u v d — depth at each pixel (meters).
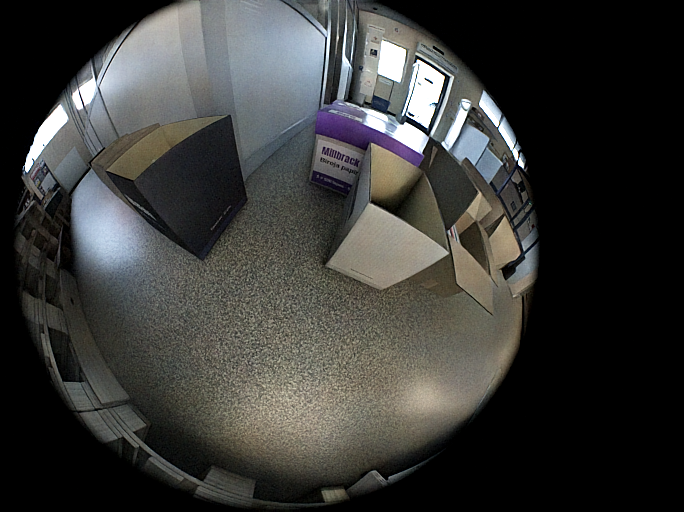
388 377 0.228
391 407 0.172
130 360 0.233
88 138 0.705
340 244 0.284
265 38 0.165
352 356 0.274
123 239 0.438
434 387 0.153
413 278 0.340
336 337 0.300
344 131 0.316
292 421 0.197
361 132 0.292
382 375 0.235
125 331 0.276
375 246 0.234
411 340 0.266
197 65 0.142
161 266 0.386
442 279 0.262
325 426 0.180
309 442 0.153
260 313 0.333
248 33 0.120
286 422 0.196
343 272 0.364
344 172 0.431
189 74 0.164
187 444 0.114
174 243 0.423
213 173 0.296
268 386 0.249
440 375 0.169
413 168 0.263
